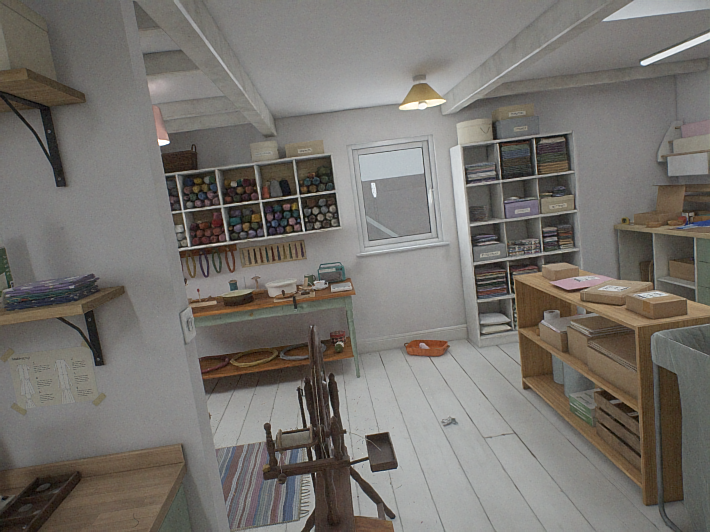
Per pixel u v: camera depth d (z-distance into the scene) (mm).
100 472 1301
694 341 1921
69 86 1186
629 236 4586
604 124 4495
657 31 2984
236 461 2949
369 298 4584
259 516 2400
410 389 3668
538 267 4417
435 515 2247
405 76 3309
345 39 2345
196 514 1362
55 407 1294
